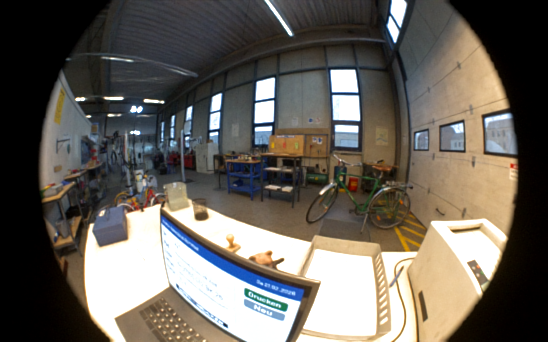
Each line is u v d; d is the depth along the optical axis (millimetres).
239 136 5788
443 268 87
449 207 799
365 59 3159
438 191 1124
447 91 668
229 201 2811
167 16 1495
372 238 1455
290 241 513
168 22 1809
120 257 196
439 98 910
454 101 586
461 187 610
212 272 147
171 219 200
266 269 123
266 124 5001
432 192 1289
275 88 4663
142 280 176
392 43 1799
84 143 1174
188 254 170
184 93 7136
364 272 297
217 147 5933
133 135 7741
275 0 2055
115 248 215
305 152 4476
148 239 364
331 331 136
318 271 338
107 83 2531
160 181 3909
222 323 128
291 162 4257
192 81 6653
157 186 3313
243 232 563
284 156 2558
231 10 2347
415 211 1750
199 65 5585
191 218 621
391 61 2329
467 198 472
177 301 166
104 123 4728
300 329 92
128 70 3077
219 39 3877
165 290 181
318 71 3989
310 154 4412
